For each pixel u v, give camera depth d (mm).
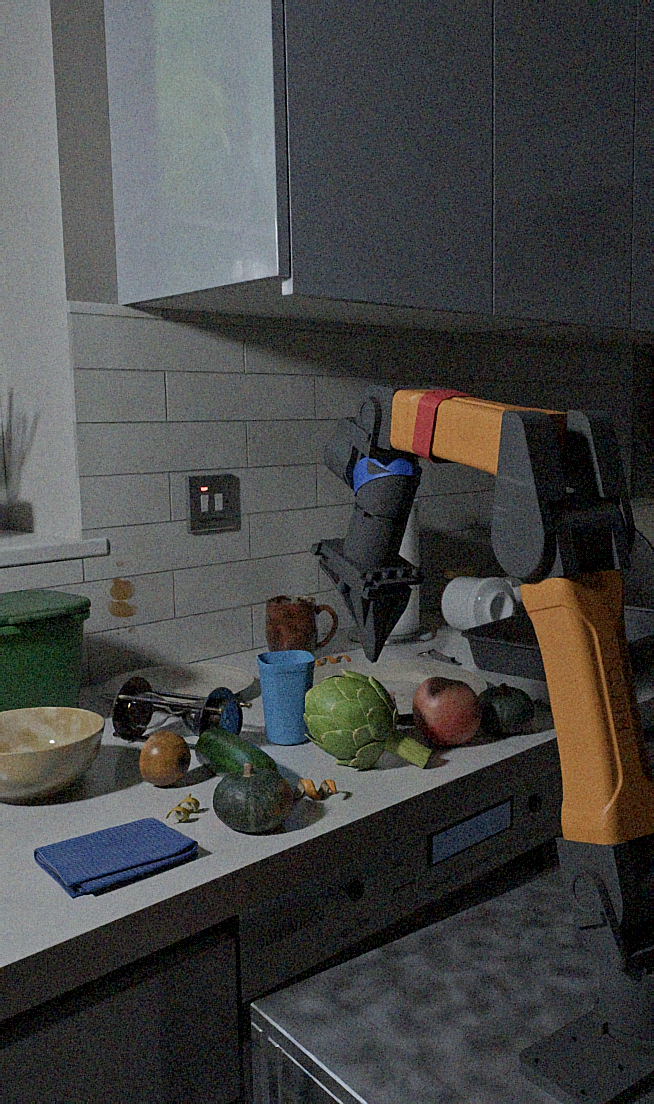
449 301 1342
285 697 1095
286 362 1594
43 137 1323
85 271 1341
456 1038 715
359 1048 706
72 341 1328
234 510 1545
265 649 1594
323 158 1162
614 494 735
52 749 918
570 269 1537
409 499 958
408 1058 694
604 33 1548
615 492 735
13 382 1464
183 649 1499
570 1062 671
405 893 989
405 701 1259
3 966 667
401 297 1275
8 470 1507
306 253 1156
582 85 1518
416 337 1806
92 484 1367
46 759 918
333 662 1447
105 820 911
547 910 899
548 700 1273
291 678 1092
